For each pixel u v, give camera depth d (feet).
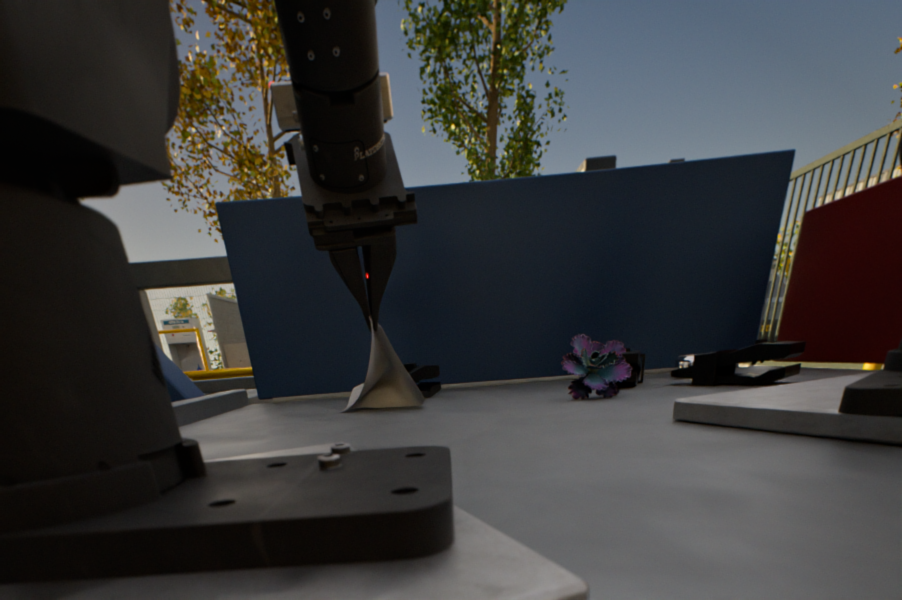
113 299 0.357
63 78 0.286
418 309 2.094
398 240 1.987
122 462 0.372
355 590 0.293
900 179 1.540
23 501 0.330
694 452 0.744
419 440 1.011
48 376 0.327
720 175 1.910
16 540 0.328
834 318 1.809
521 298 2.079
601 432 0.951
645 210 1.953
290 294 2.066
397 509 0.318
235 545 0.327
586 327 2.129
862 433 0.717
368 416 1.461
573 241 1.994
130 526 0.329
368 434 1.136
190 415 1.687
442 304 2.087
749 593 0.343
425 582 0.296
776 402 0.855
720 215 1.963
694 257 2.022
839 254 1.774
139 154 0.339
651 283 2.059
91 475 0.347
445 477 0.386
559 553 0.430
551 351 2.169
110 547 0.329
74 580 0.340
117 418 0.364
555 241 1.993
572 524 0.494
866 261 1.670
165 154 0.363
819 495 0.522
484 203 1.938
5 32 0.255
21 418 0.325
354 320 2.110
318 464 0.470
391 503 0.332
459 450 0.884
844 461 0.637
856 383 0.735
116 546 0.329
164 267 5.034
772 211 1.960
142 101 0.343
